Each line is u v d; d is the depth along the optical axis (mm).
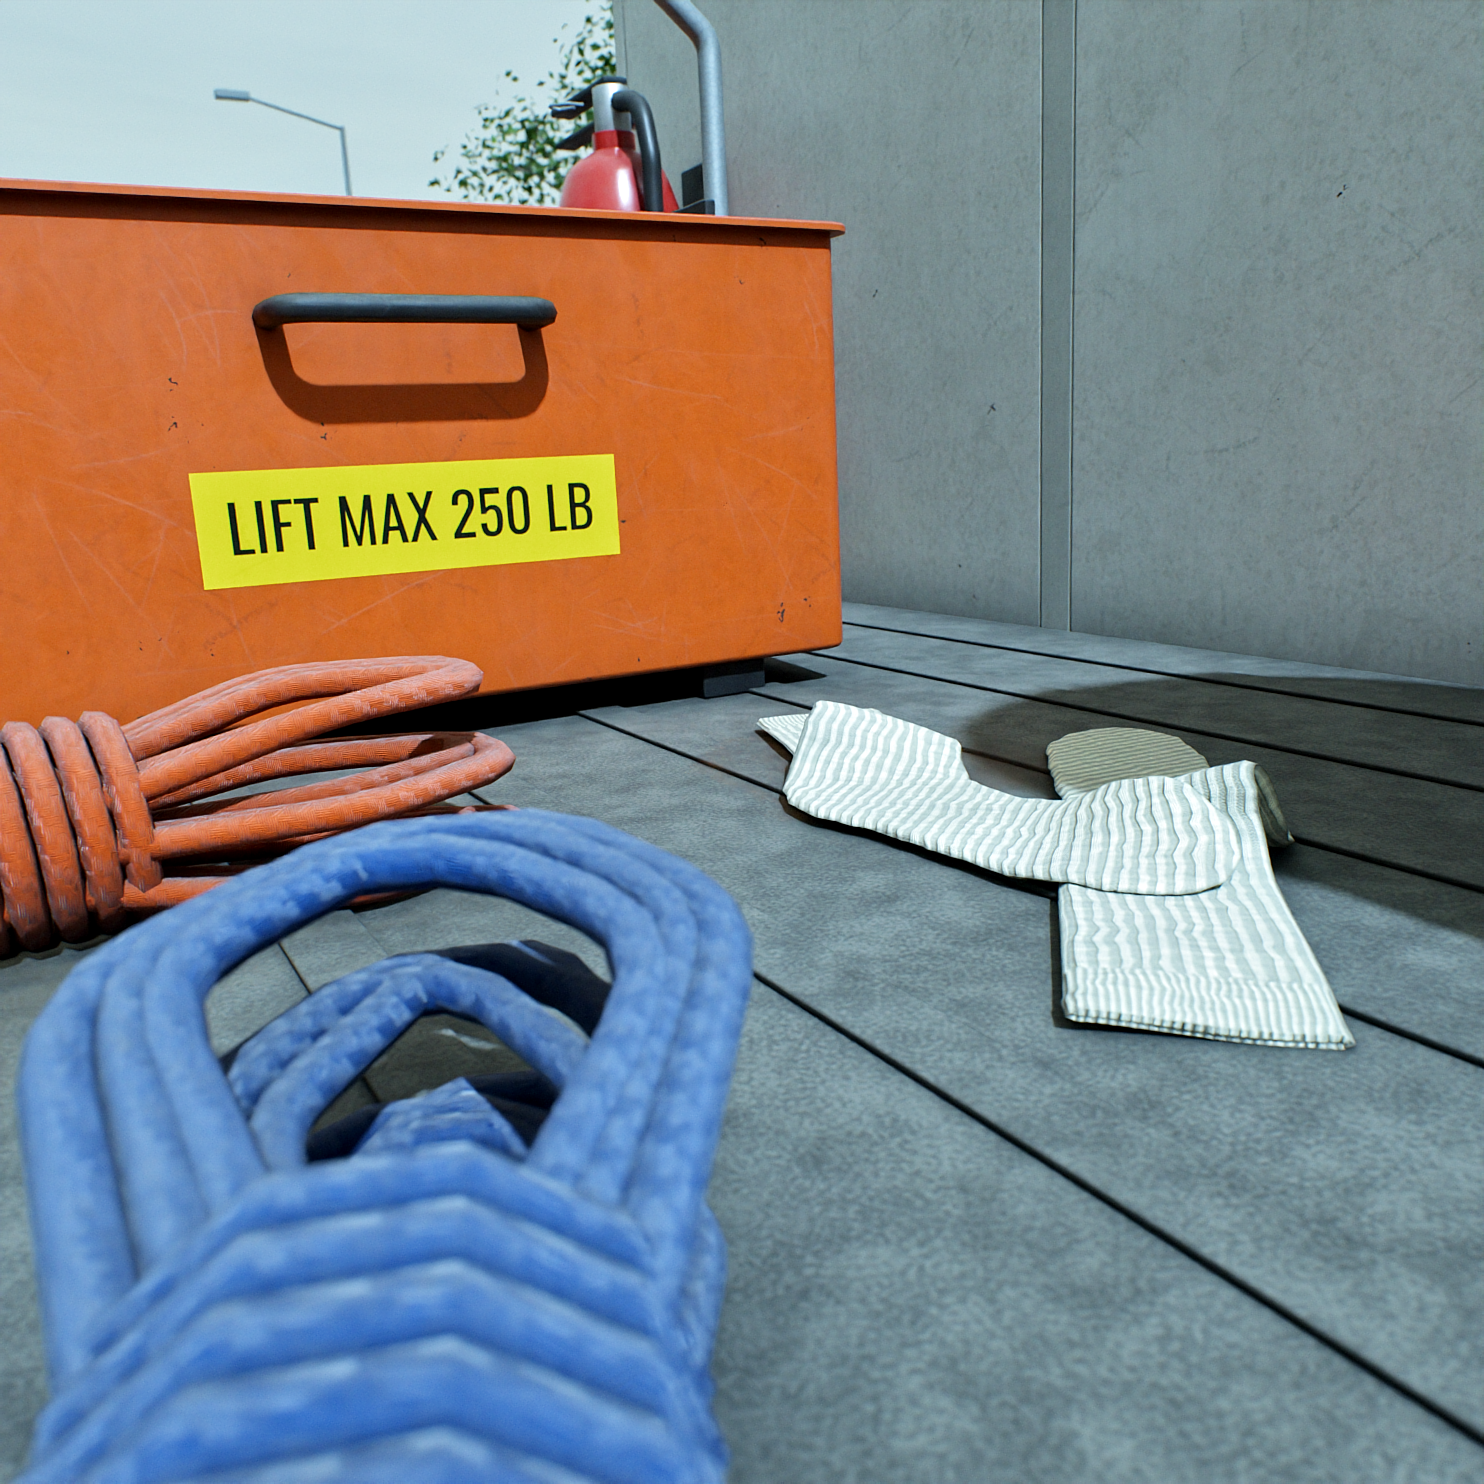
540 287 615
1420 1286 198
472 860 224
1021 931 355
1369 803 458
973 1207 228
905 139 973
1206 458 776
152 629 555
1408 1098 258
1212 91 735
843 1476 170
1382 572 688
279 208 553
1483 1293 199
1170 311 783
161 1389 102
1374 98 653
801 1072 281
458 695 414
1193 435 782
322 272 565
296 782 565
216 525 560
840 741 507
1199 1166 233
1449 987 307
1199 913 343
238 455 561
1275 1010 290
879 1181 238
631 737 624
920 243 976
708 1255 197
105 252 523
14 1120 276
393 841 231
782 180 1123
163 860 403
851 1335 197
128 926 393
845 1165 243
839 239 1064
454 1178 126
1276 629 751
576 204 1151
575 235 619
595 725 656
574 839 227
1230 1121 252
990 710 646
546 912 208
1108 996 295
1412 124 638
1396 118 645
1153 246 787
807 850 435
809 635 725
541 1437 99
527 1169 134
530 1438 98
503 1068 289
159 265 533
